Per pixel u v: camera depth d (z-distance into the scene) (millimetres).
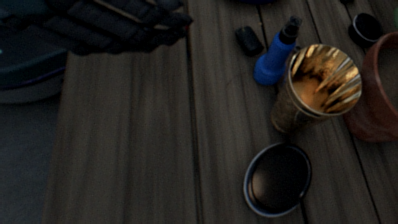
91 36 187
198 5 366
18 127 693
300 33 455
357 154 392
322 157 350
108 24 185
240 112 319
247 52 354
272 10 445
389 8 595
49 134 719
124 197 222
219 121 300
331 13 541
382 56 363
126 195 223
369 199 357
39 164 680
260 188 254
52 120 737
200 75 315
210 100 306
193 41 334
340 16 554
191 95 774
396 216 368
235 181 277
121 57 277
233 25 383
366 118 333
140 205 225
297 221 290
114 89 258
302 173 286
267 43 404
